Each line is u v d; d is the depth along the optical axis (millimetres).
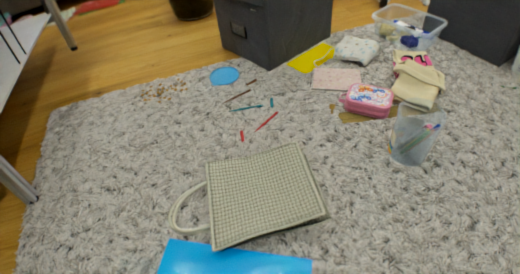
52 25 1846
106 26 1680
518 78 960
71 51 1501
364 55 1059
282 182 713
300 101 976
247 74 1121
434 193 687
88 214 743
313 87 1016
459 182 704
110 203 765
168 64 1274
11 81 886
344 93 988
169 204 748
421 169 743
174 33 1490
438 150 777
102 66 1334
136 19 1693
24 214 780
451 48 1116
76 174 851
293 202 661
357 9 1477
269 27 1010
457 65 1031
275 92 1024
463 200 659
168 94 1098
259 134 892
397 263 585
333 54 1173
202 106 1015
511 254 552
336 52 1114
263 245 644
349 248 620
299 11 1068
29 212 775
